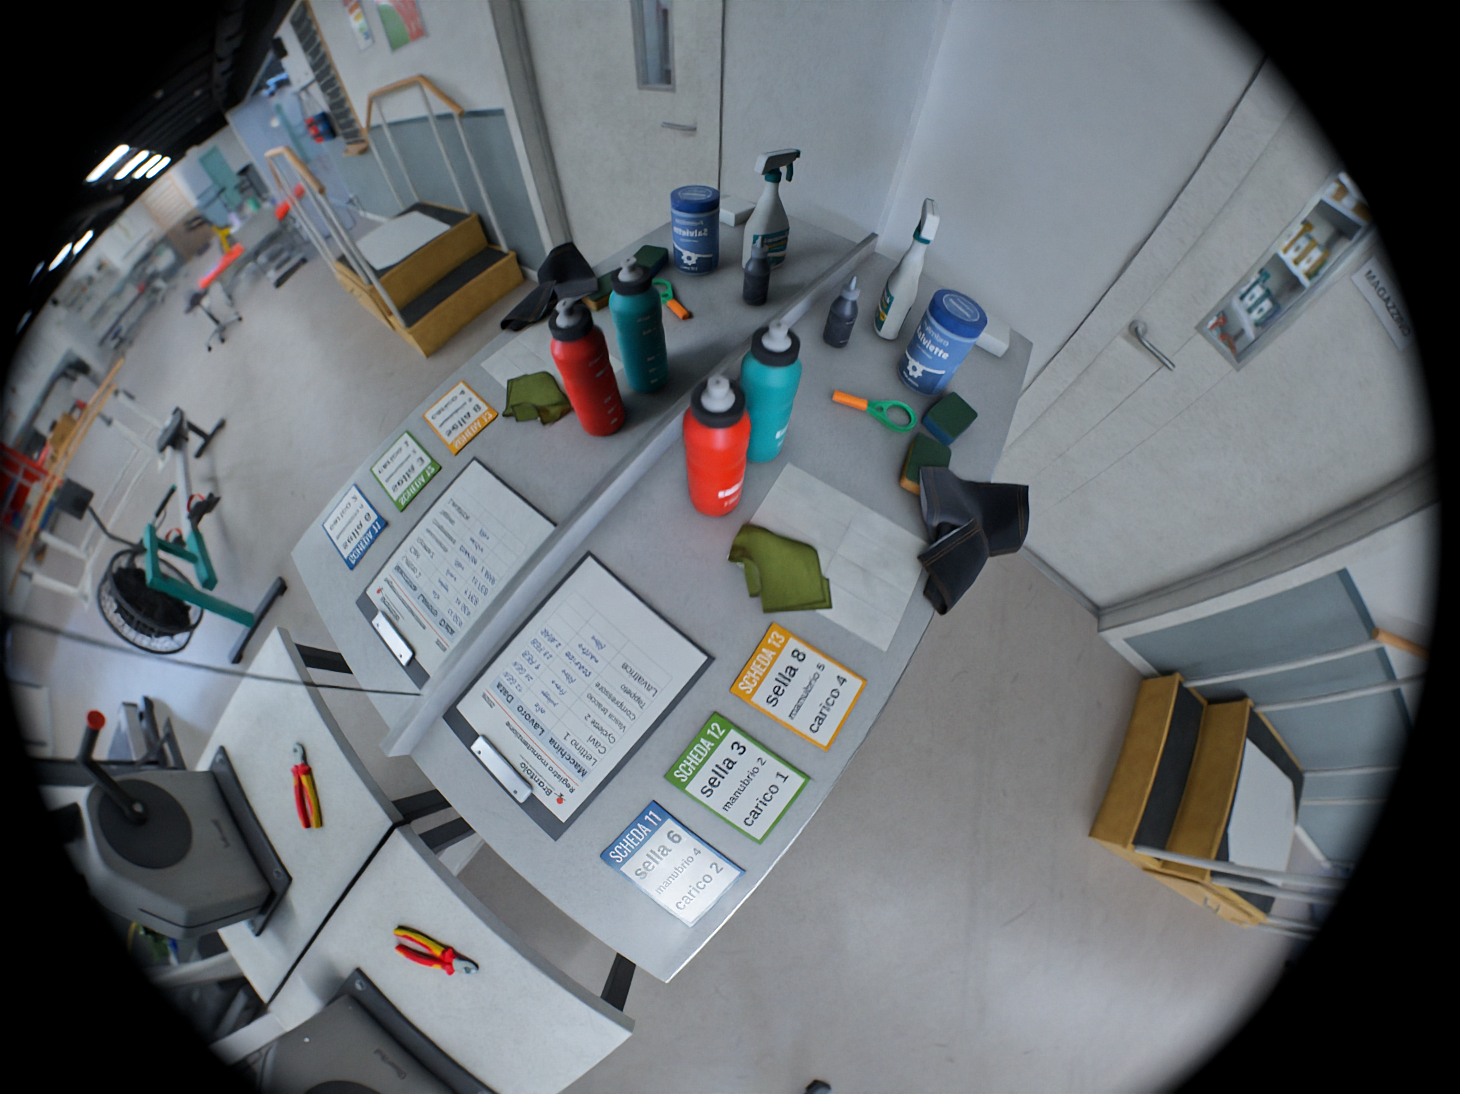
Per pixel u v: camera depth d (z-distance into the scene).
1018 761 1.191
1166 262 0.454
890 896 1.023
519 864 0.390
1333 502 0.382
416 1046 0.288
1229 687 0.902
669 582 0.542
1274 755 0.668
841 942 0.960
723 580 0.545
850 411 0.658
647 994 0.874
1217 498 0.725
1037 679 1.312
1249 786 0.645
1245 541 0.697
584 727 0.463
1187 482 0.791
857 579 0.547
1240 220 0.303
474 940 0.425
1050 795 1.124
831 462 0.618
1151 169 0.356
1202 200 0.313
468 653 0.454
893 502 0.593
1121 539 1.121
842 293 0.617
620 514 0.579
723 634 0.517
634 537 0.566
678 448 0.622
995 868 1.030
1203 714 0.987
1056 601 1.436
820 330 0.735
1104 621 1.357
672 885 0.389
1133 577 1.171
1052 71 0.345
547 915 0.982
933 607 0.531
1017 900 0.963
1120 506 1.047
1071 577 1.439
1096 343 0.706
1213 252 0.398
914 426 0.651
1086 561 1.319
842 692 0.486
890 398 0.673
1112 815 0.989
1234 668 0.847
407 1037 0.294
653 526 0.573
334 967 0.339
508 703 0.470
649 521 0.575
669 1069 0.725
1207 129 0.217
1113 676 1.294
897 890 1.031
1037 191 0.562
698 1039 0.793
